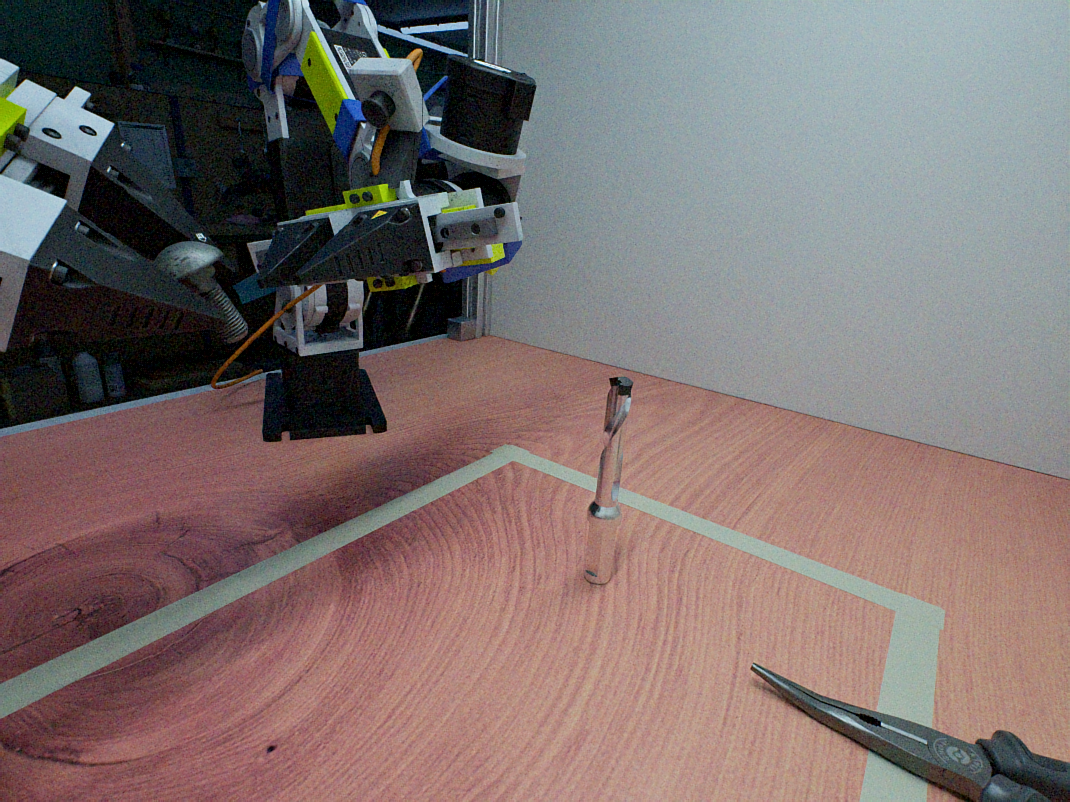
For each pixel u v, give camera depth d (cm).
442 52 737.1
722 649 38.5
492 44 94.9
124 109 285.9
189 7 528.5
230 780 28.3
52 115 24.7
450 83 40.3
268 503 51.2
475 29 93.4
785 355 82.0
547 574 44.5
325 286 63.6
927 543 52.7
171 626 37.1
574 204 95.1
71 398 259.9
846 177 72.8
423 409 74.2
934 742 31.4
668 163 84.8
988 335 68.7
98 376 256.7
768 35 74.0
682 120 82.3
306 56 52.0
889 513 57.3
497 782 29.0
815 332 79.1
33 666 33.8
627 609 41.5
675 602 42.5
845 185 73.1
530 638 38.2
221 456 58.7
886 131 69.5
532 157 97.5
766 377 84.3
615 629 39.5
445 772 29.3
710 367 88.7
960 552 51.7
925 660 39.0
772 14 73.2
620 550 48.2
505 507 53.2
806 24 71.4
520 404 78.3
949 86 65.4
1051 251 63.9
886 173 70.4
